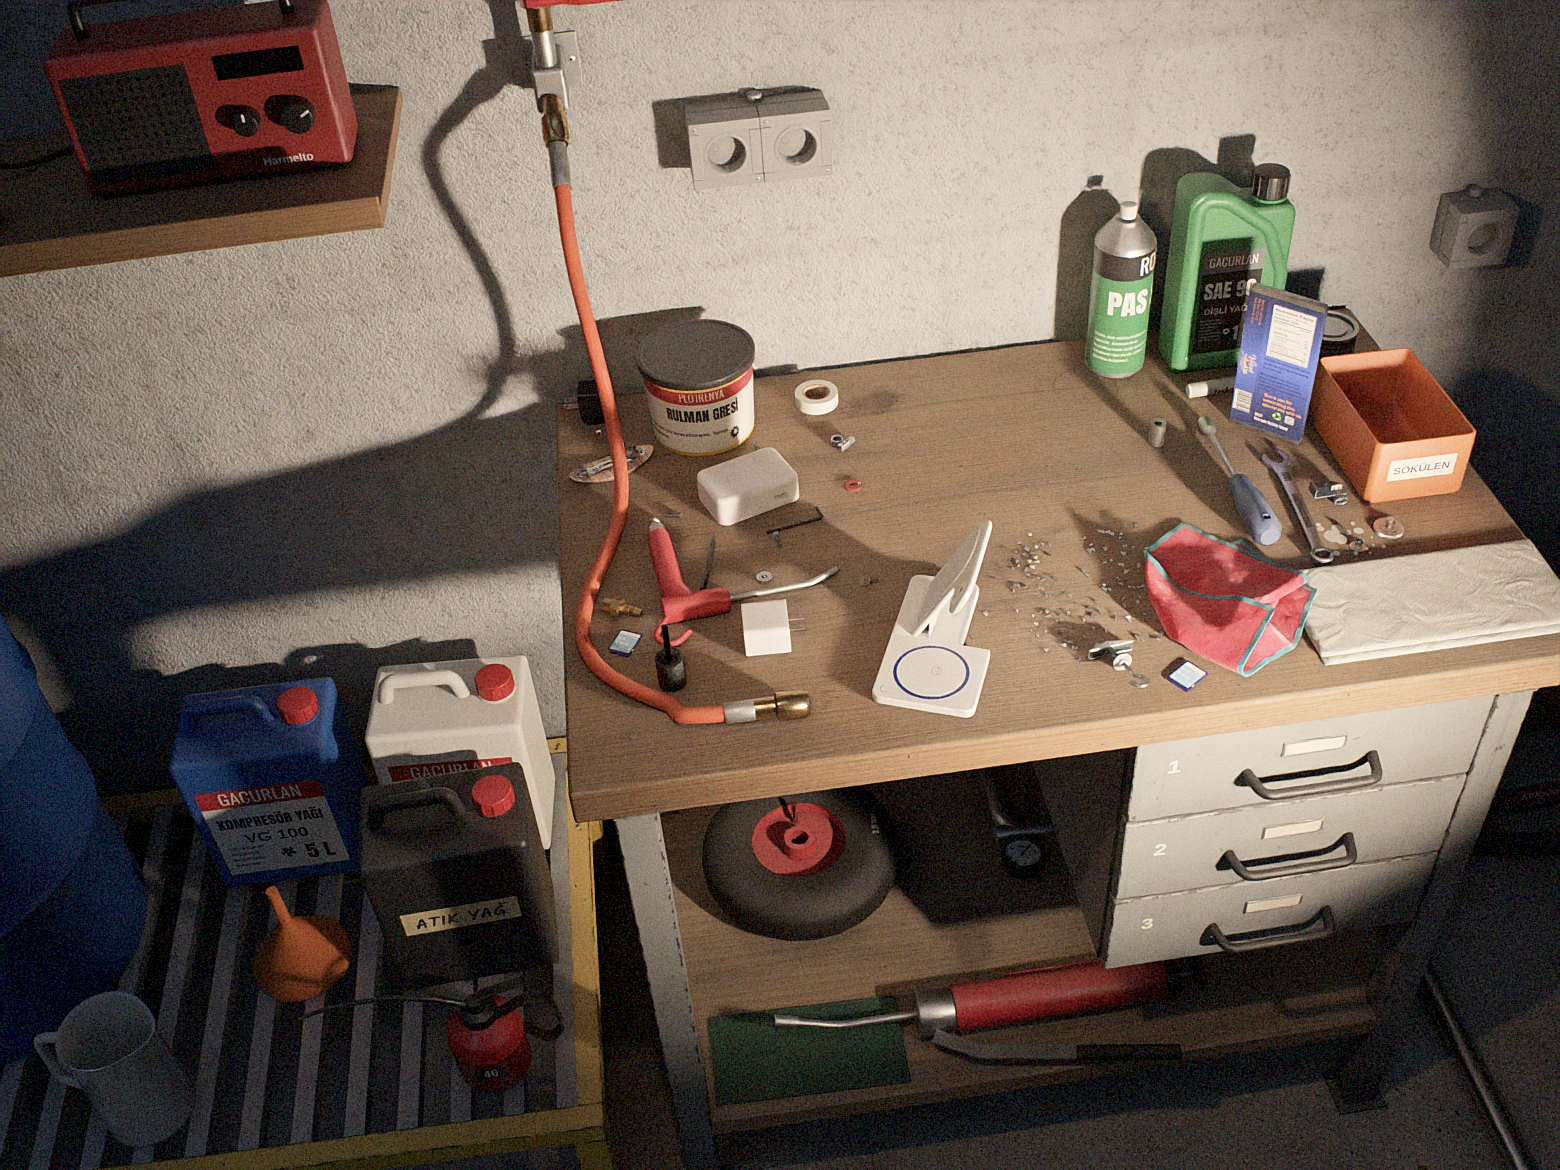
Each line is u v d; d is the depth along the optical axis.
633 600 1.497
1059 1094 1.998
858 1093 1.799
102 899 1.819
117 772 2.075
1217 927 1.627
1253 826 1.526
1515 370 1.917
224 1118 1.967
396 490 1.826
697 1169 1.847
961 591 1.319
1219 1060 2.018
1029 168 1.650
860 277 1.714
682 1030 1.644
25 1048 1.778
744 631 1.409
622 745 1.355
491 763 1.855
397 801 1.691
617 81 1.530
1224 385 1.684
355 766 1.961
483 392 1.751
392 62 1.487
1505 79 1.646
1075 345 1.783
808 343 1.763
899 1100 1.802
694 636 1.454
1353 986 1.861
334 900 1.934
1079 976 1.834
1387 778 1.504
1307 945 1.910
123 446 1.736
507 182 1.586
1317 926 1.661
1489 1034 2.017
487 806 1.698
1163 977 1.831
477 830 1.701
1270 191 1.594
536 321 1.699
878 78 1.562
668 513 1.595
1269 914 1.634
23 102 1.463
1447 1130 1.919
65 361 1.655
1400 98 1.647
